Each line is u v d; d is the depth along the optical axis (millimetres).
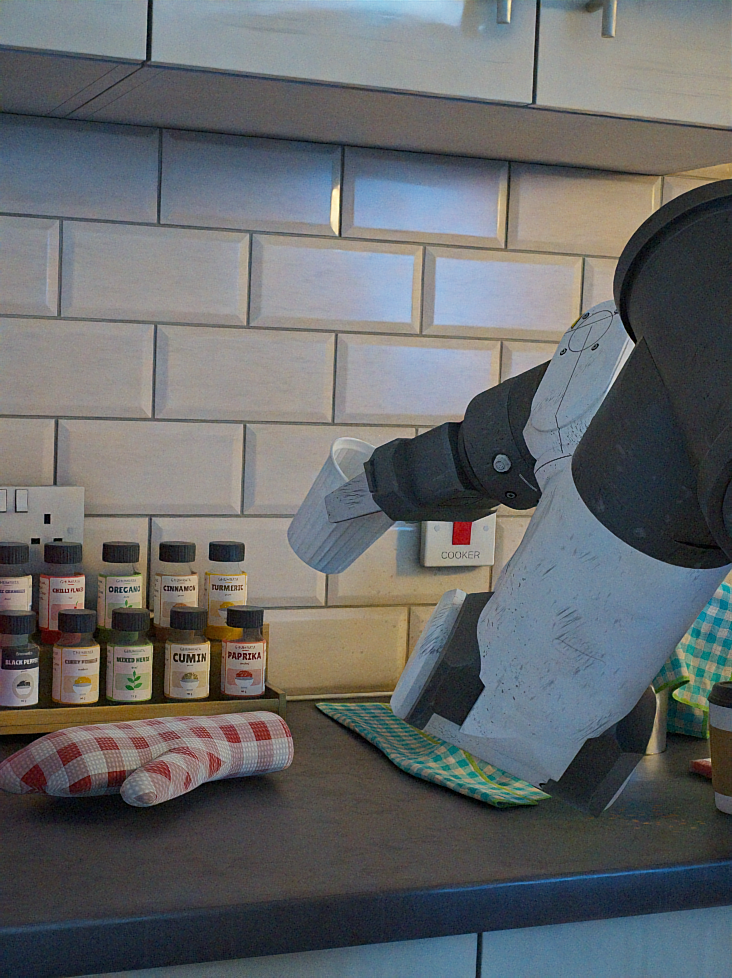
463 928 1139
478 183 1763
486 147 1682
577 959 1201
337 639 1748
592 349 992
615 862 1197
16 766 1276
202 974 1088
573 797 822
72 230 1601
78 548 1557
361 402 1734
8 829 1220
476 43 1387
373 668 1767
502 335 1794
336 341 1722
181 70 1311
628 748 795
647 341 680
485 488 1083
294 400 1704
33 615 1493
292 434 1708
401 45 1361
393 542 1763
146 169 1623
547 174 1794
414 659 846
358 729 1568
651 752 1545
